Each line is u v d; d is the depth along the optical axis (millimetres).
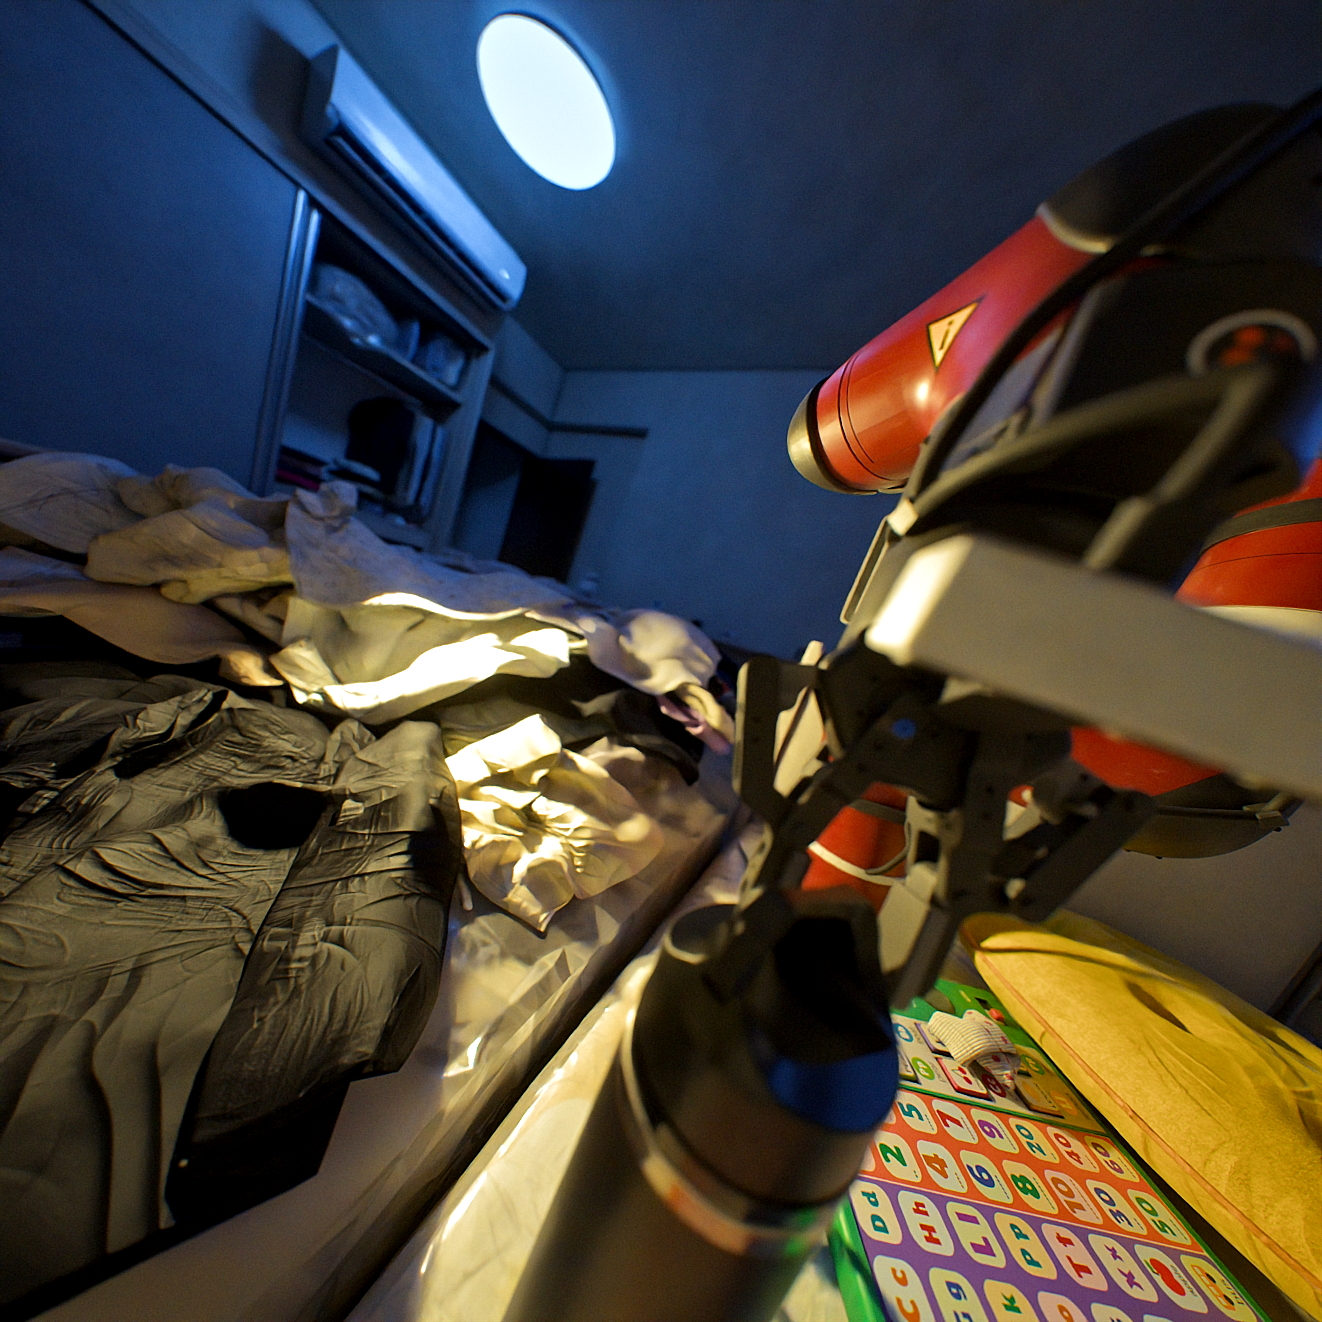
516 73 1490
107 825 302
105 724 346
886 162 1528
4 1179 154
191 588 518
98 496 549
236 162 1546
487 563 1612
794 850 134
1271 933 489
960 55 1225
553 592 785
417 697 526
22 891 227
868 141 1482
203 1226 163
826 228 1819
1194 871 515
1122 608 66
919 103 1349
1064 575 67
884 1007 121
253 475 1894
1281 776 66
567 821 443
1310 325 87
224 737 410
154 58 1343
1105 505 116
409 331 2310
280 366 1861
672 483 3178
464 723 573
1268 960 491
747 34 1304
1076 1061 337
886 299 2078
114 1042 194
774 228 1883
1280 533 282
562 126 1615
